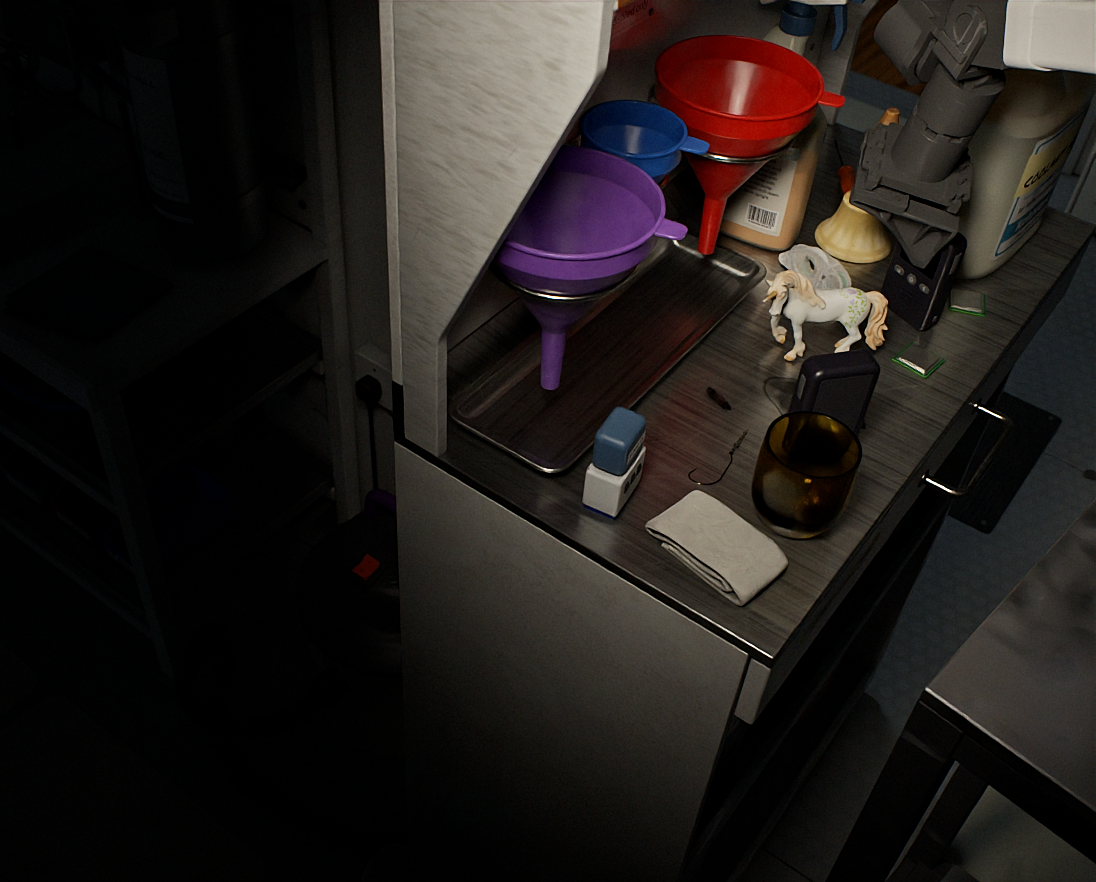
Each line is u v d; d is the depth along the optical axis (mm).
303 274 1890
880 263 1282
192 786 1828
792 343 1177
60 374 1510
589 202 979
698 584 956
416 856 1396
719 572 939
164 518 2058
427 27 765
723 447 1068
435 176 838
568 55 709
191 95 1505
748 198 1253
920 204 1097
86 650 1987
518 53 731
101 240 1727
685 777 1080
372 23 1493
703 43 1116
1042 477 2428
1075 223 1363
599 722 1117
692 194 1319
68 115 1956
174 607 1919
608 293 912
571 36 700
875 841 1004
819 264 1224
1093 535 986
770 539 967
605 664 1056
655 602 960
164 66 1473
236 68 1522
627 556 971
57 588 2072
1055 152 1206
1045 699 868
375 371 1856
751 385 1129
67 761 1842
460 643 1196
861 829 1010
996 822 1874
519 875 1429
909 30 1030
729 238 1296
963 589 2206
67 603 2051
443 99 791
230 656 1965
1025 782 845
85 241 1723
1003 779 860
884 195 1086
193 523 1980
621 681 1055
